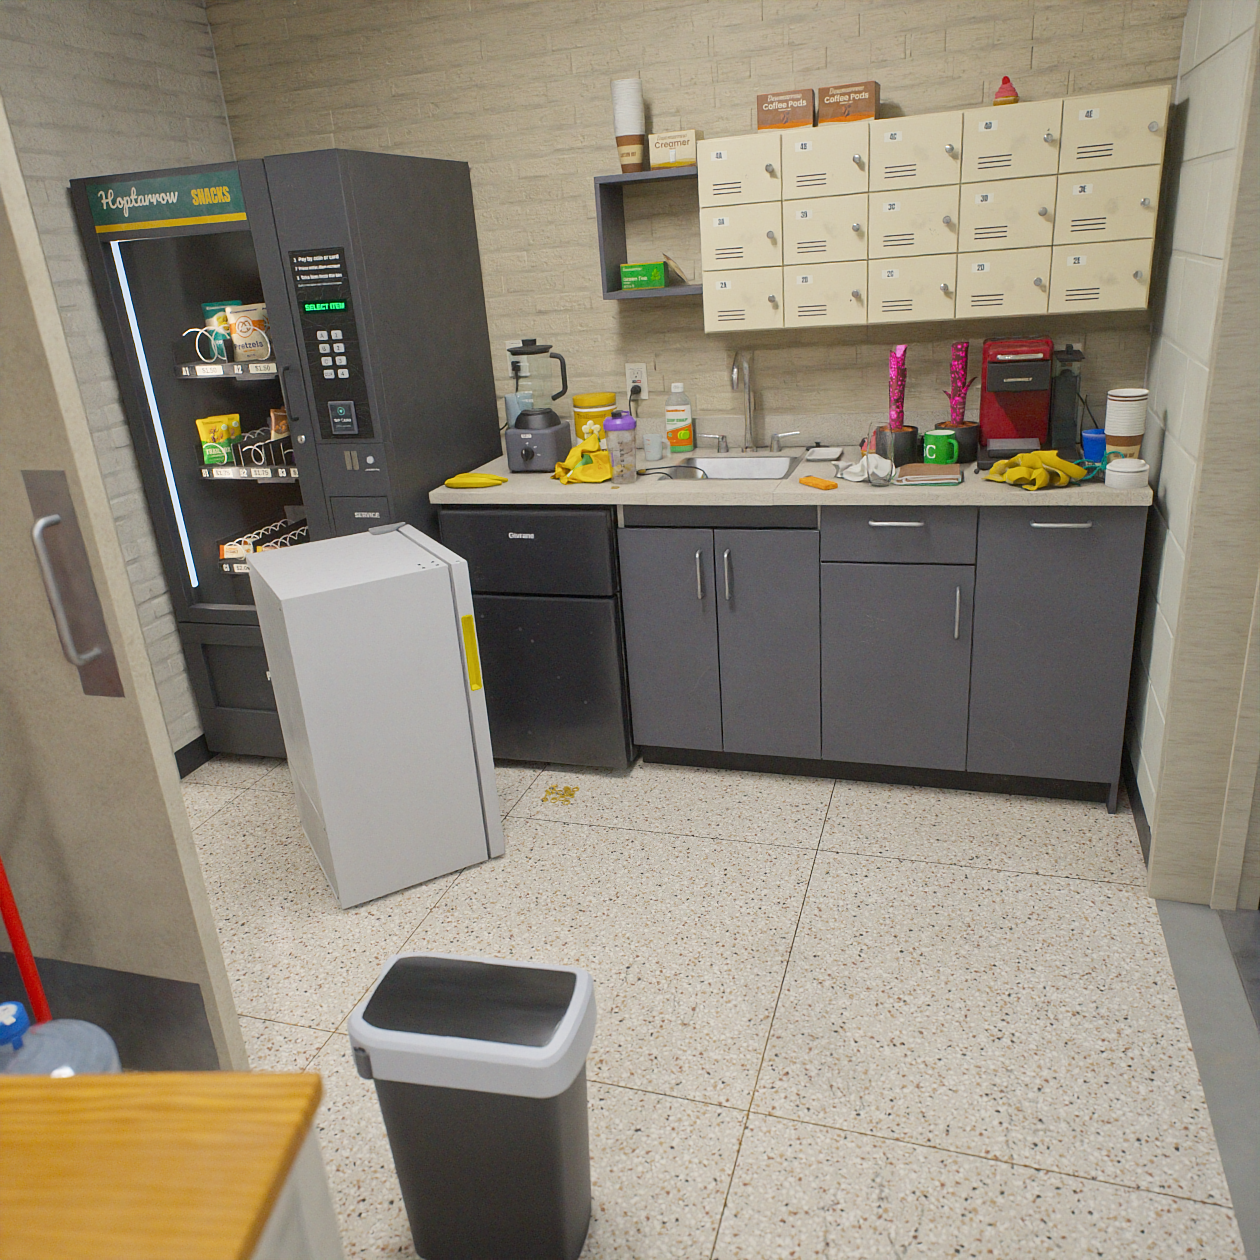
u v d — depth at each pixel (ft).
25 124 9.232
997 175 8.770
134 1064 7.153
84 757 6.223
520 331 11.423
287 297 9.258
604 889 8.793
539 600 10.087
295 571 8.454
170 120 10.812
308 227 8.954
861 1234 5.640
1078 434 9.984
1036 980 7.380
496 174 10.893
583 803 10.176
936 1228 5.643
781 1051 6.917
